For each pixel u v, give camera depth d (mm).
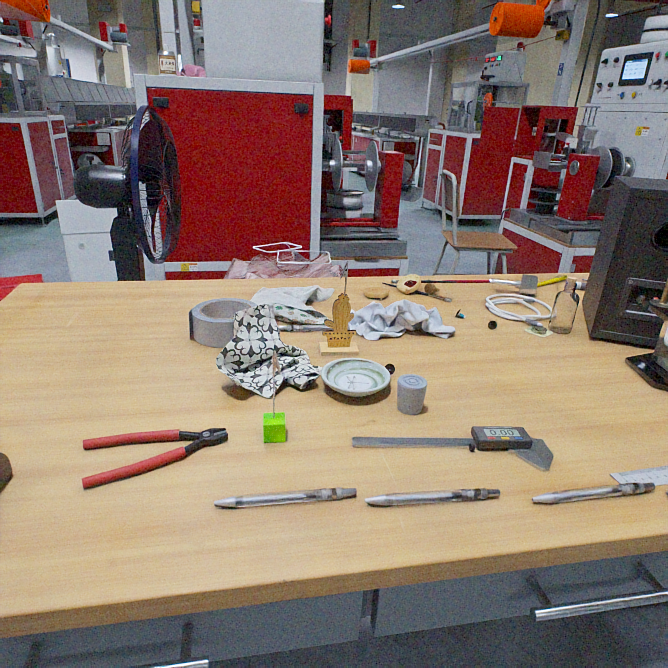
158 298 991
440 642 1150
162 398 658
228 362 691
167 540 446
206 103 1858
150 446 566
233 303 870
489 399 688
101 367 728
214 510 481
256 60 1862
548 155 2815
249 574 417
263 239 2104
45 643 441
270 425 570
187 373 722
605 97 2833
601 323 871
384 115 7917
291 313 899
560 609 488
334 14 22316
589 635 1179
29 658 427
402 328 870
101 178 1439
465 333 892
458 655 1124
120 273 1577
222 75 1863
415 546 450
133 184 1296
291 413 638
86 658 458
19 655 442
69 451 553
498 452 581
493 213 5375
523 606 542
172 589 401
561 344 865
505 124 3207
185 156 1920
